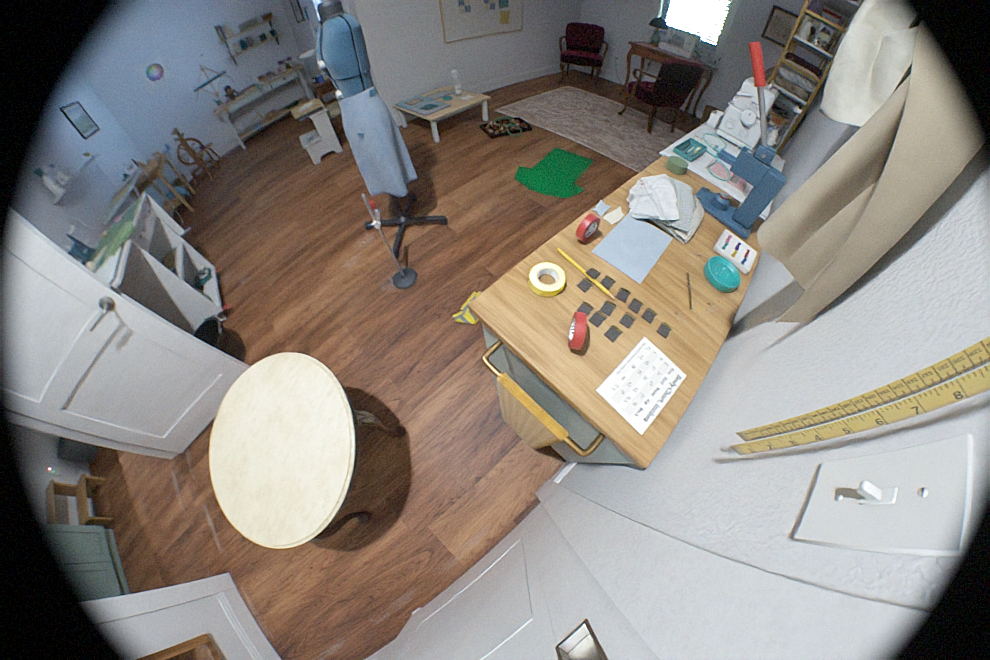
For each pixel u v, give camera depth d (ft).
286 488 2.117
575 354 1.619
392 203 6.433
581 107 9.158
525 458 3.835
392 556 3.138
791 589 0.259
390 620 2.664
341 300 5.121
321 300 5.133
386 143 3.780
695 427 1.344
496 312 1.753
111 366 1.880
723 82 7.778
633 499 1.317
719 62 7.290
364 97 3.156
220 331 3.854
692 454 1.156
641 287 1.836
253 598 2.496
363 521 3.256
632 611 0.554
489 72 9.415
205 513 3.047
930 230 0.333
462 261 5.493
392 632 2.572
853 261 0.555
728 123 2.975
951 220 0.249
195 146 8.252
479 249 5.632
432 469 3.757
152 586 1.998
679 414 1.433
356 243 5.830
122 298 1.775
